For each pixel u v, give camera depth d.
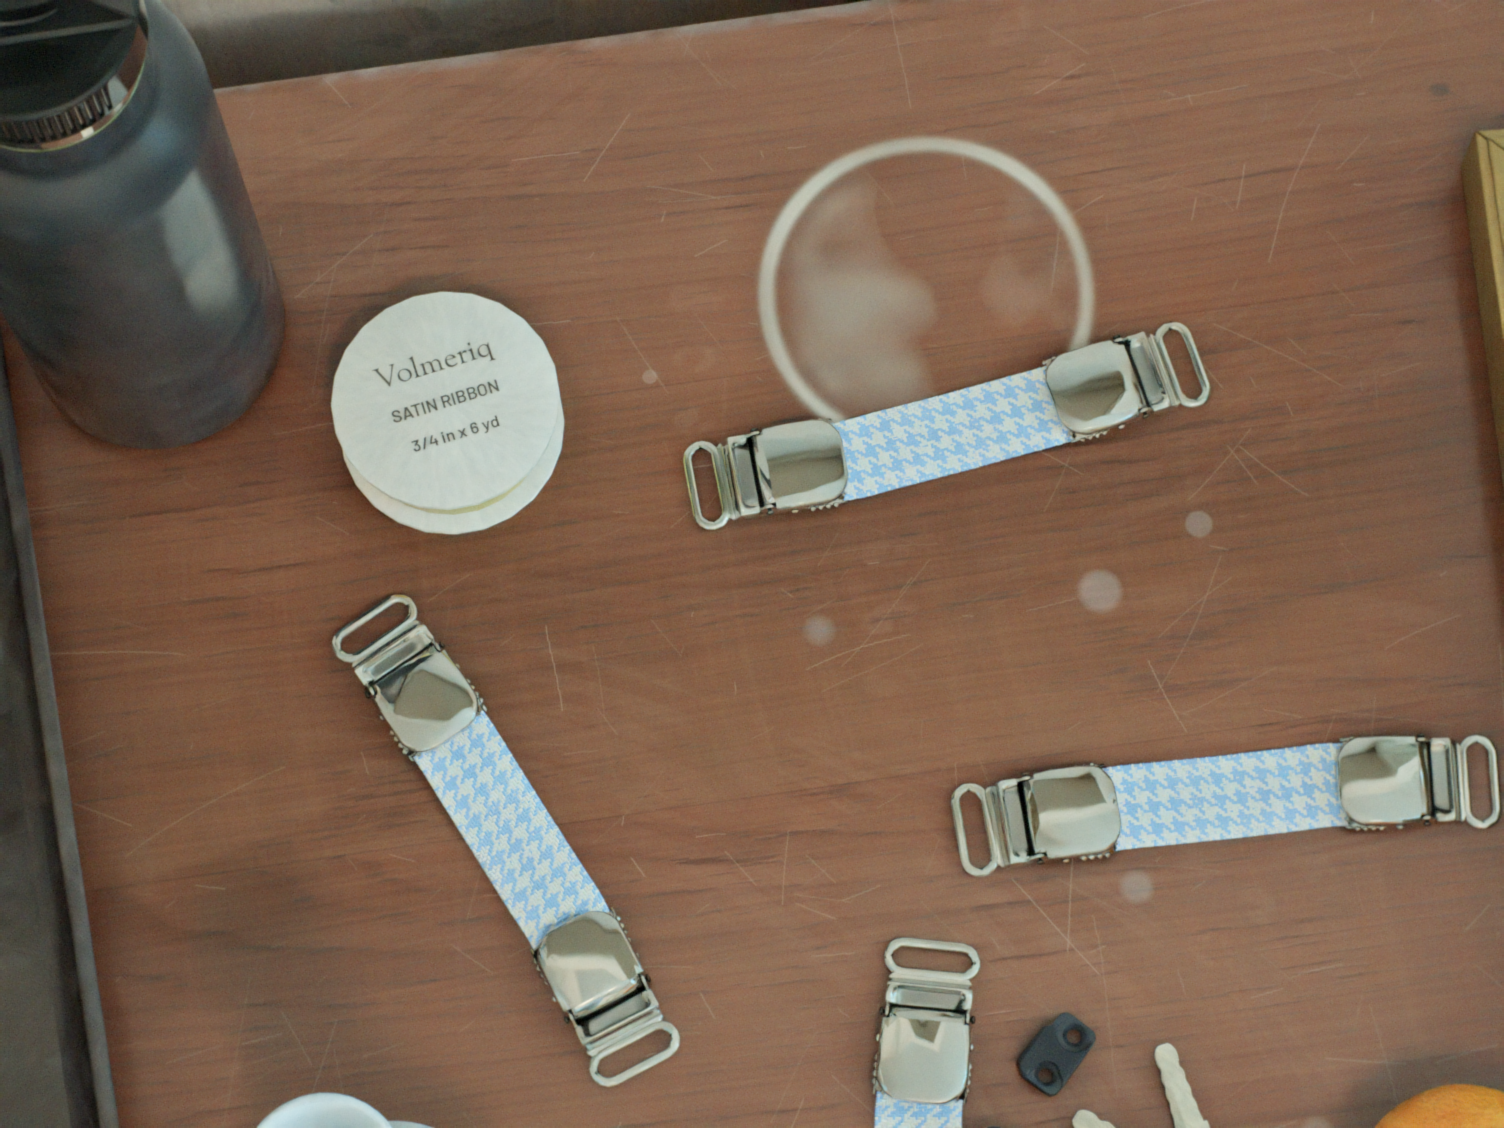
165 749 1.113
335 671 1.119
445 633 1.122
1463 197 1.158
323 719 1.115
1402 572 1.125
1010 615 1.122
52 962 1.090
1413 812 1.098
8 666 1.115
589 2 1.364
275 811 1.107
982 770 1.109
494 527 1.131
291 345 1.148
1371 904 1.097
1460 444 1.136
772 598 1.124
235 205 1.044
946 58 1.173
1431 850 1.102
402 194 1.161
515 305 1.151
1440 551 1.127
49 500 1.135
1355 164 1.162
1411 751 1.102
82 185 0.974
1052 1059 1.077
